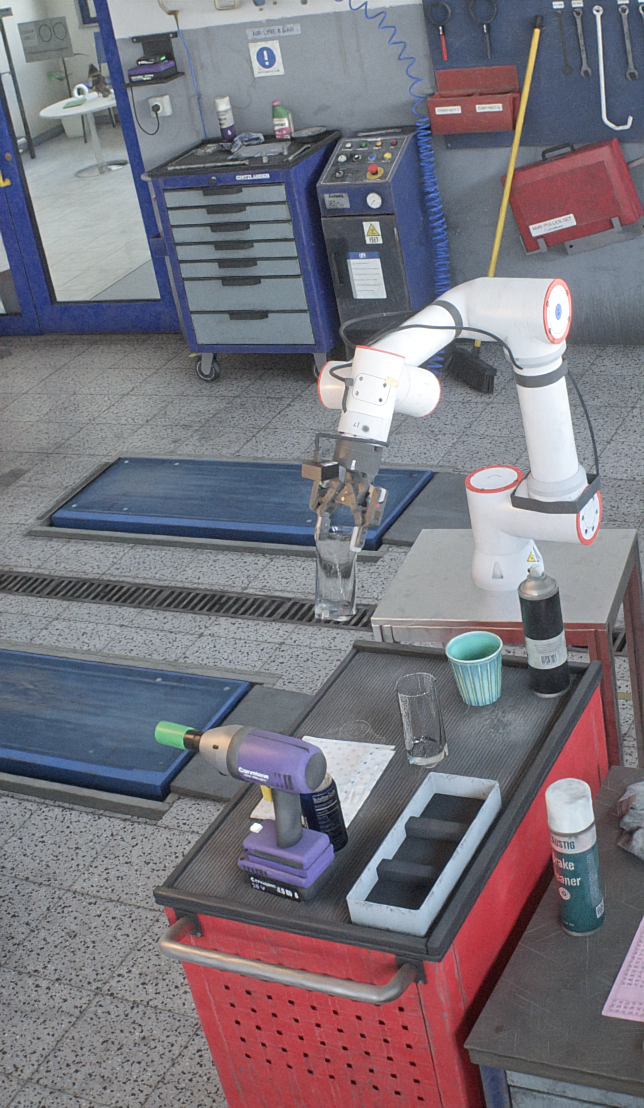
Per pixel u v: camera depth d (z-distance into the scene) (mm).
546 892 2341
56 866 4043
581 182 6058
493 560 3086
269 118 6741
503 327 2782
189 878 2317
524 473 5608
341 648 4769
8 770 4528
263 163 6303
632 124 6004
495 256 6250
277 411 6548
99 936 3761
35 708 4719
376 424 2415
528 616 2505
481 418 6107
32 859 4087
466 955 2177
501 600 3066
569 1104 2074
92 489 6110
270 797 2189
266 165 6246
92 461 6438
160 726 2256
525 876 2368
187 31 6700
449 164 6471
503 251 6562
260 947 2246
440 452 5895
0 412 7172
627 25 5796
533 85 6107
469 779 2334
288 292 6508
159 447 6437
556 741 2430
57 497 6176
